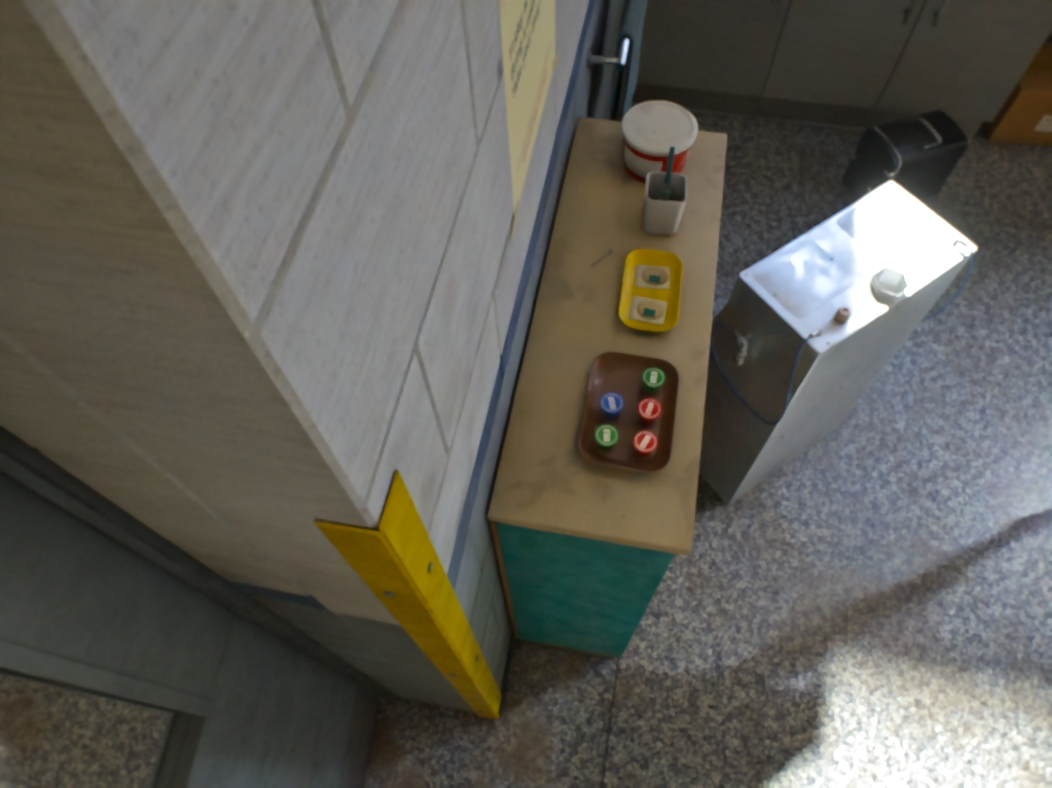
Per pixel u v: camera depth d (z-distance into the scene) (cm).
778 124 288.2
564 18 110.8
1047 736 180.6
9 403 46.2
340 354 42.5
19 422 49.2
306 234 35.7
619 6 221.6
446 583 84.3
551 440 113.1
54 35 19.5
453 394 74.6
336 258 39.8
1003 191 268.6
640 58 269.7
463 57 58.6
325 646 123.8
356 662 136.2
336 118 36.9
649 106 136.6
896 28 241.9
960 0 230.3
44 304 33.1
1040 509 209.1
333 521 55.2
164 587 83.0
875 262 149.7
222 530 64.9
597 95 192.8
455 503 84.6
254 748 110.9
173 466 50.9
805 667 189.8
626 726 184.0
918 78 255.6
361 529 54.7
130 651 77.1
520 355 120.7
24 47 19.9
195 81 25.3
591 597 137.3
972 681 187.2
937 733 181.5
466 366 78.9
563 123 129.9
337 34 35.7
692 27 255.4
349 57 37.5
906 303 150.2
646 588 124.8
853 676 188.5
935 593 198.3
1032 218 262.0
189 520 64.1
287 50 31.1
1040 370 231.4
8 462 53.8
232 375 35.9
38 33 19.4
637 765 179.6
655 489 108.8
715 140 144.1
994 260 253.1
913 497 211.8
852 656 190.9
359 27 38.1
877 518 208.9
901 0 233.8
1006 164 275.2
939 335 238.6
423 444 65.3
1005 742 180.2
